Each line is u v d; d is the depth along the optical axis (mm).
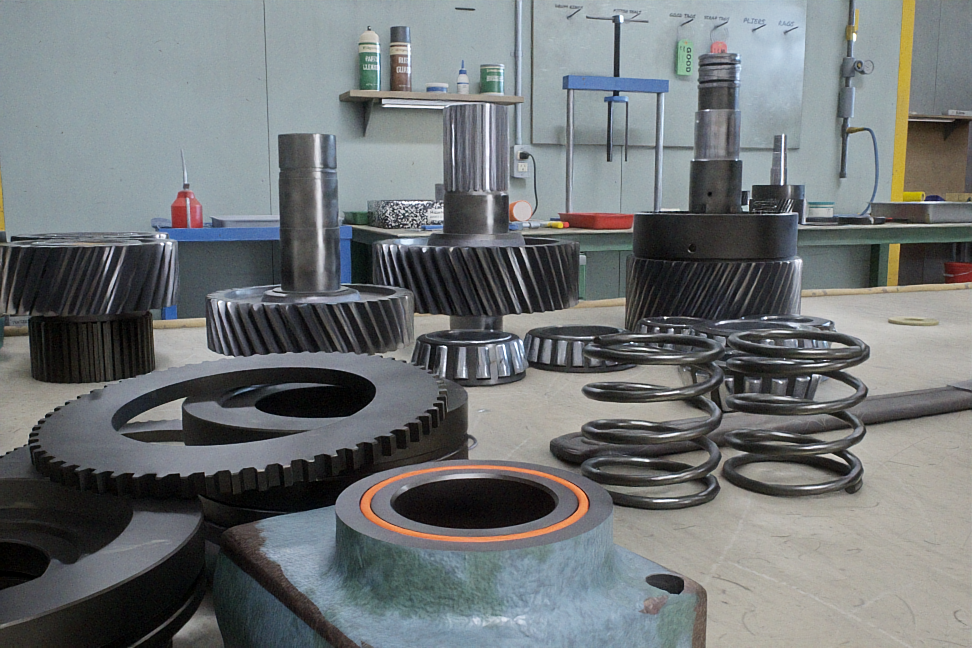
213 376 390
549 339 750
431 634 205
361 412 329
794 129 3487
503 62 3071
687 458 503
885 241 2834
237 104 2795
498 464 273
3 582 299
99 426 328
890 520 409
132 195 2726
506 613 209
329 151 635
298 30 2828
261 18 2786
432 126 3015
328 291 640
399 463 345
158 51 2699
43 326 698
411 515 256
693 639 235
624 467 487
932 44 7064
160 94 2716
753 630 307
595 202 3258
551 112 3134
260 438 332
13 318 2058
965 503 431
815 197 3585
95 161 2679
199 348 855
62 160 2649
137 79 2689
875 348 854
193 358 804
